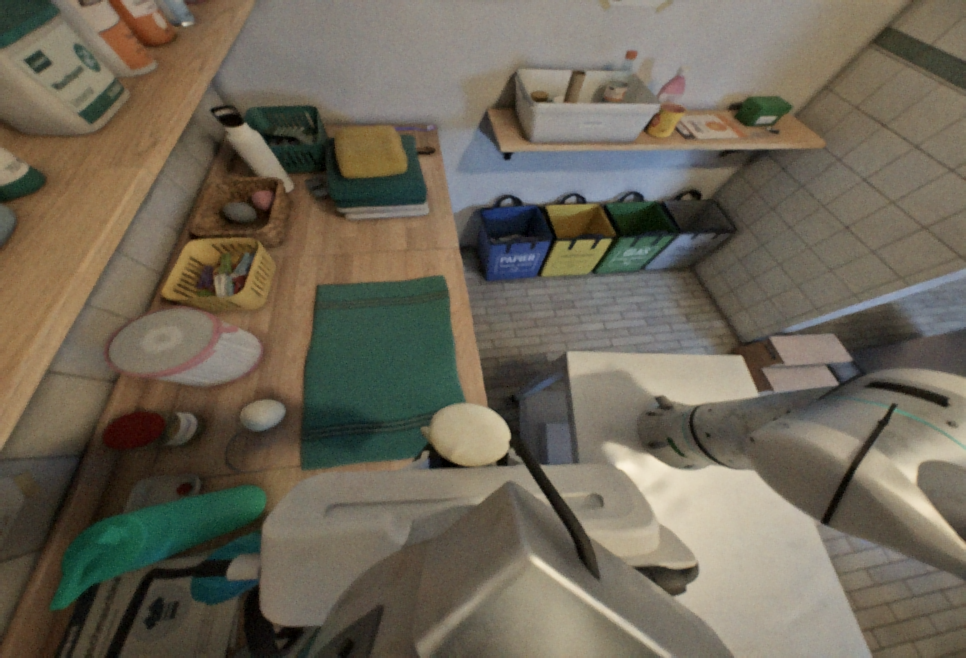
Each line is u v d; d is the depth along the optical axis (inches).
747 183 64.36
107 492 21.10
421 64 40.13
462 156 54.13
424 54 39.13
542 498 7.18
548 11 36.58
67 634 17.39
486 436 7.84
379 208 34.49
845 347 72.04
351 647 3.17
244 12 28.70
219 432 23.50
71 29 16.91
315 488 7.39
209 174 35.91
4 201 14.54
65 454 19.93
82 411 21.13
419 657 2.86
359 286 31.06
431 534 5.99
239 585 14.48
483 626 2.78
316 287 30.87
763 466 12.49
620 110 38.85
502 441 7.87
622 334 69.64
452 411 8.13
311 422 24.14
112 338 21.32
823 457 10.27
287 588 5.46
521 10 36.19
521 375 62.90
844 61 46.56
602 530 6.01
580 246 64.92
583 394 26.46
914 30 40.34
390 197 33.13
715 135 46.50
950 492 8.91
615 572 3.72
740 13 39.14
